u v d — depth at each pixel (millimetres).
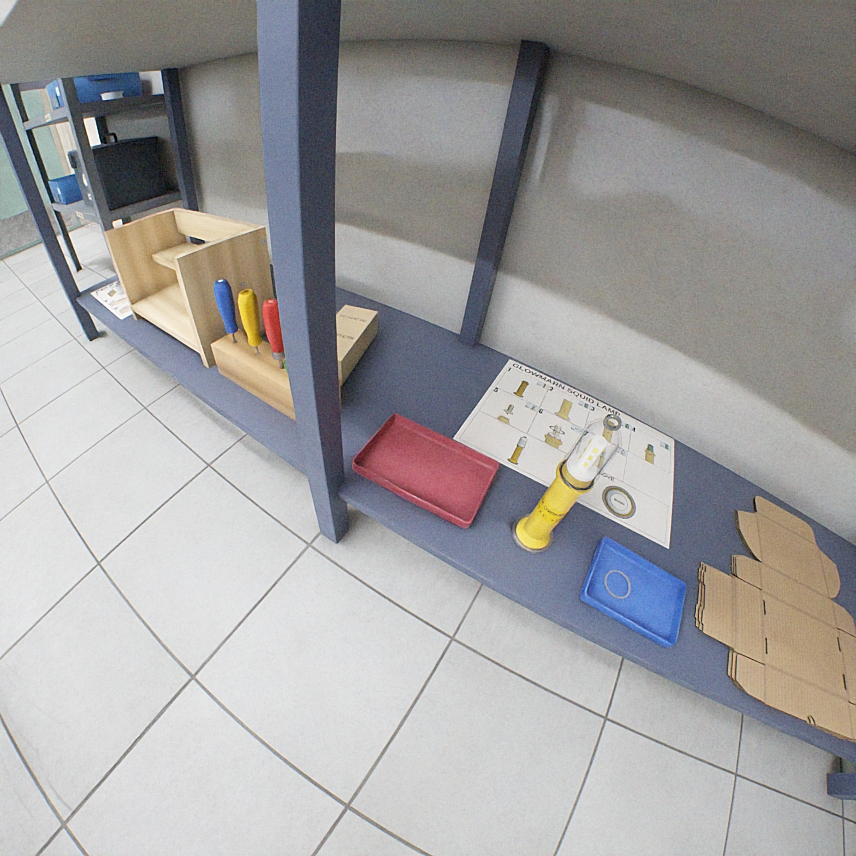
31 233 1527
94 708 370
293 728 422
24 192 578
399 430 621
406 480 553
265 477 710
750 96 289
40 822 246
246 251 620
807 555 513
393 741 429
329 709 449
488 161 602
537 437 653
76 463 650
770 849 294
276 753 395
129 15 268
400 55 527
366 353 763
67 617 446
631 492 590
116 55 448
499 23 337
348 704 458
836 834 287
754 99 292
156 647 457
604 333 701
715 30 182
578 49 370
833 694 333
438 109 574
